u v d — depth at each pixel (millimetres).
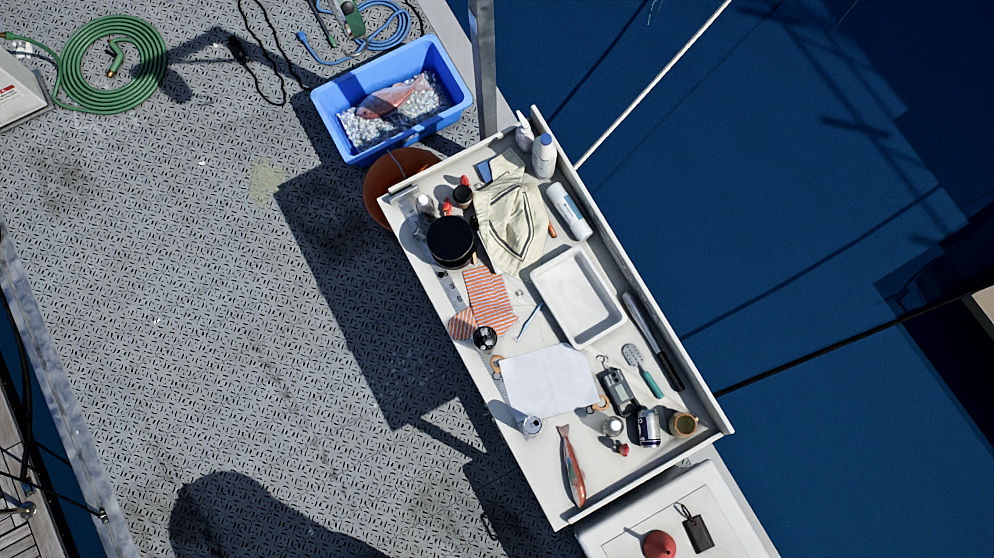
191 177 3595
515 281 2547
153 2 3832
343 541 3186
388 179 3510
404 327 3406
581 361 2476
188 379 3361
